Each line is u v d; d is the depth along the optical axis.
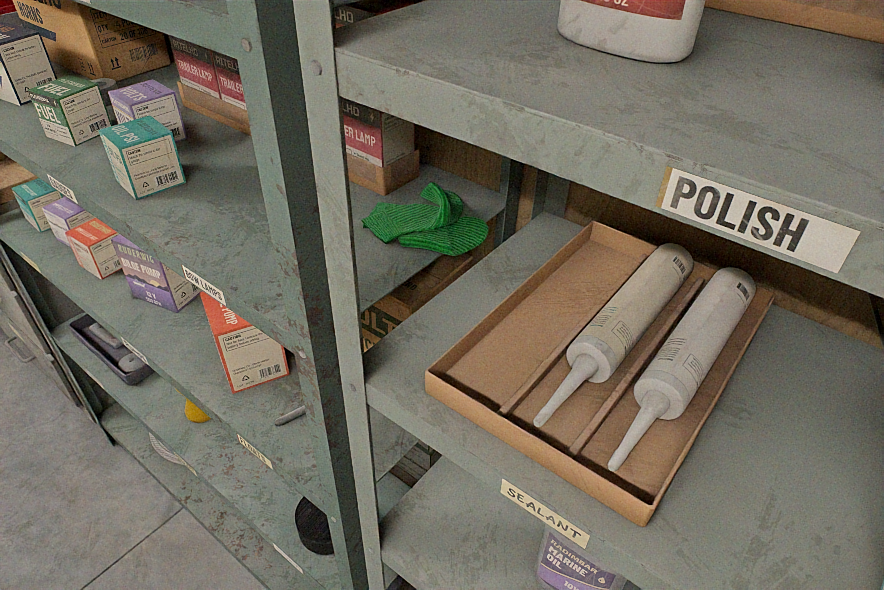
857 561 0.461
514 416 0.561
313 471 0.905
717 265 0.728
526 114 0.318
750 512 0.493
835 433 0.556
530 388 0.576
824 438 0.551
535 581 0.786
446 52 0.380
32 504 1.778
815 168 0.273
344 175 0.440
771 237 0.269
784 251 0.269
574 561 0.691
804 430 0.558
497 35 0.409
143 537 1.711
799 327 0.667
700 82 0.352
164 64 1.230
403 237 0.764
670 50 0.364
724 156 0.280
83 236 1.208
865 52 0.406
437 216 0.773
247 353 0.977
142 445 1.796
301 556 1.172
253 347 0.975
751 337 0.610
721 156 0.280
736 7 0.466
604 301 0.669
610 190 0.310
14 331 1.917
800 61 0.386
